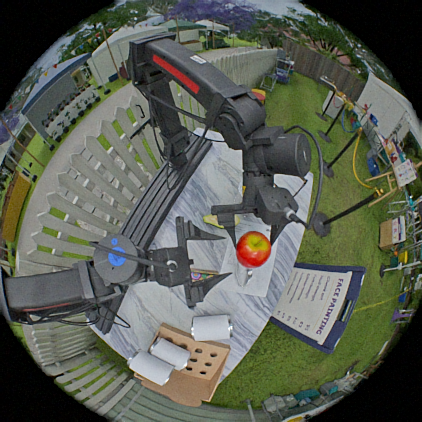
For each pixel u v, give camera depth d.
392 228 0.884
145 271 0.193
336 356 0.643
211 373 0.271
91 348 0.764
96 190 1.622
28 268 0.263
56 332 0.333
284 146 0.152
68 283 0.125
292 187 0.520
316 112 2.180
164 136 0.361
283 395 0.517
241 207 0.259
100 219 0.806
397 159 0.721
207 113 0.186
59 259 0.515
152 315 0.383
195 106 1.092
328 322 0.406
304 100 2.344
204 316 0.359
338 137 1.898
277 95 2.343
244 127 0.165
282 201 0.163
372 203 1.267
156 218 0.455
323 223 1.285
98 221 0.793
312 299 0.606
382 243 1.051
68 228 0.560
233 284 0.415
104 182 0.729
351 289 0.403
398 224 0.745
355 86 1.988
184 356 0.262
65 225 0.534
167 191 0.487
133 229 0.446
